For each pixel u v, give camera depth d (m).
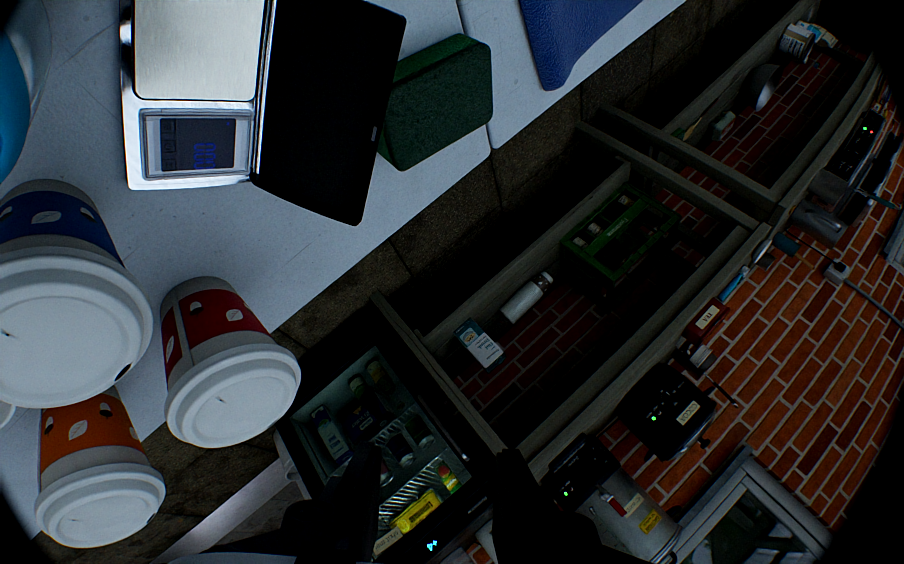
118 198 0.234
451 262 1.882
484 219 1.838
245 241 0.307
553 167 1.926
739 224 1.407
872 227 1.726
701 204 1.506
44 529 0.216
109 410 0.273
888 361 1.436
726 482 1.483
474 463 1.252
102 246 0.181
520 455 0.131
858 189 1.480
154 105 0.211
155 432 1.389
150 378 0.324
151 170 0.228
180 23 0.195
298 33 0.219
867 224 1.742
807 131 2.084
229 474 1.819
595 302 1.826
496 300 1.680
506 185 1.785
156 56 0.197
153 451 1.436
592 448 1.359
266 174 0.267
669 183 1.579
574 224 1.699
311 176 0.259
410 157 0.312
